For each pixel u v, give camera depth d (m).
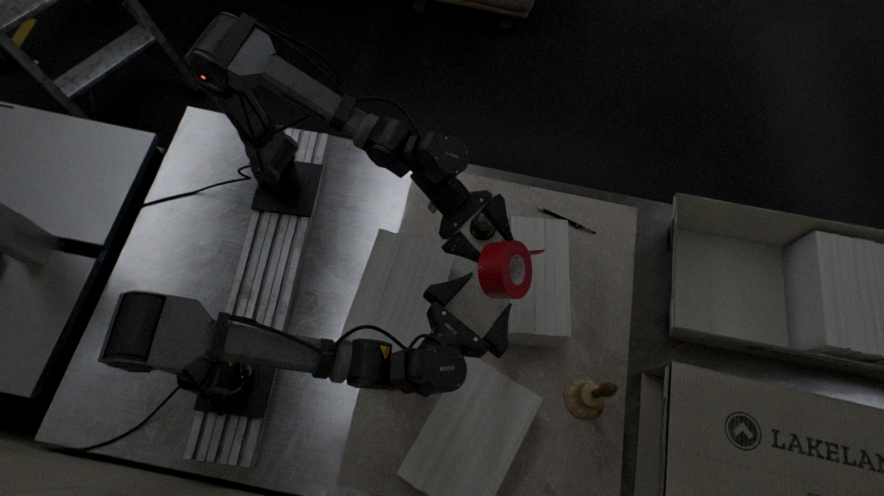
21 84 2.189
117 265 1.114
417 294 1.015
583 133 2.256
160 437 0.999
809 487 0.904
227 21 0.755
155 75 2.242
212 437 0.966
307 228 1.133
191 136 1.235
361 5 2.443
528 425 0.938
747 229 1.176
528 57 2.388
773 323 1.143
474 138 2.218
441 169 0.759
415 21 2.427
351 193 1.205
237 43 0.745
